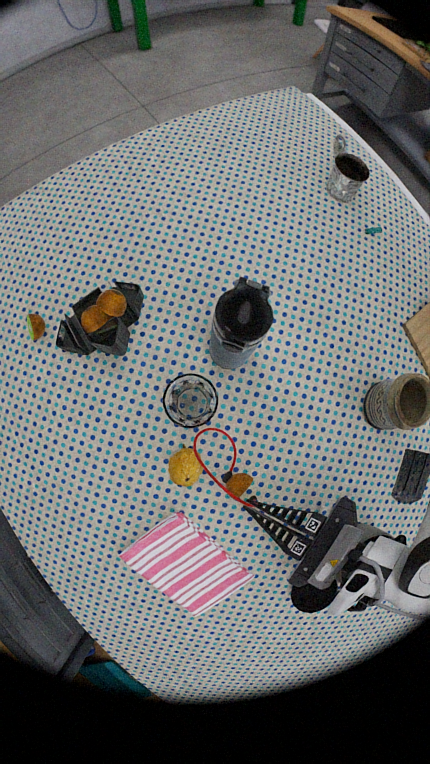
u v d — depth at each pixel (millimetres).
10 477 631
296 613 530
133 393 672
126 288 719
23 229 777
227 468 630
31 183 1739
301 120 845
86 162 822
